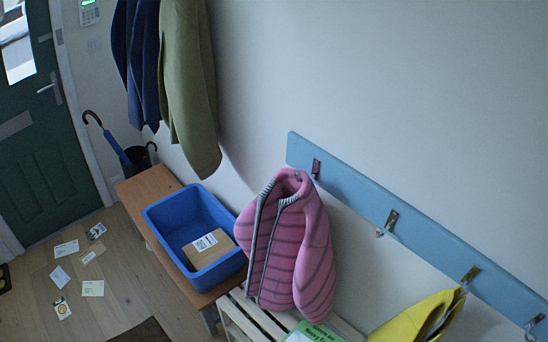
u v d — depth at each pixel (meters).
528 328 0.377
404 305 0.713
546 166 0.331
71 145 1.605
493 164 0.416
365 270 0.784
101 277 1.551
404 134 0.542
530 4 0.259
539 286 0.375
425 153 0.521
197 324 1.416
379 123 0.576
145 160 1.729
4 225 1.353
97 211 1.960
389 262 0.701
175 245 1.289
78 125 1.572
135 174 1.719
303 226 0.768
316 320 0.871
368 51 0.526
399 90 0.512
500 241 0.441
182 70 0.824
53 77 1.316
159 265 1.689
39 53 1.185
